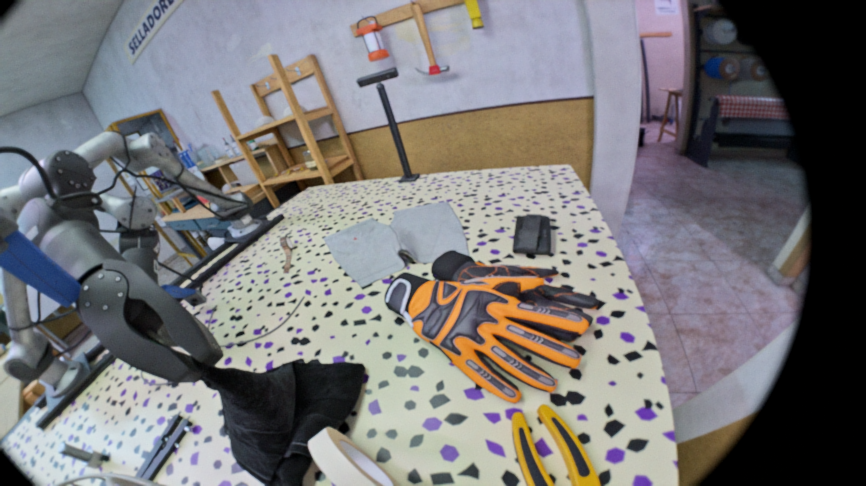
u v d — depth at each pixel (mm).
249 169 1398
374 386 270
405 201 708
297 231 730
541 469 136
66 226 179
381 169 1311
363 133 1210
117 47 1377
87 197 225
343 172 1419
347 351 327
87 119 2124
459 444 188
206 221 1434
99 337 134
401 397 250
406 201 706
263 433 185
